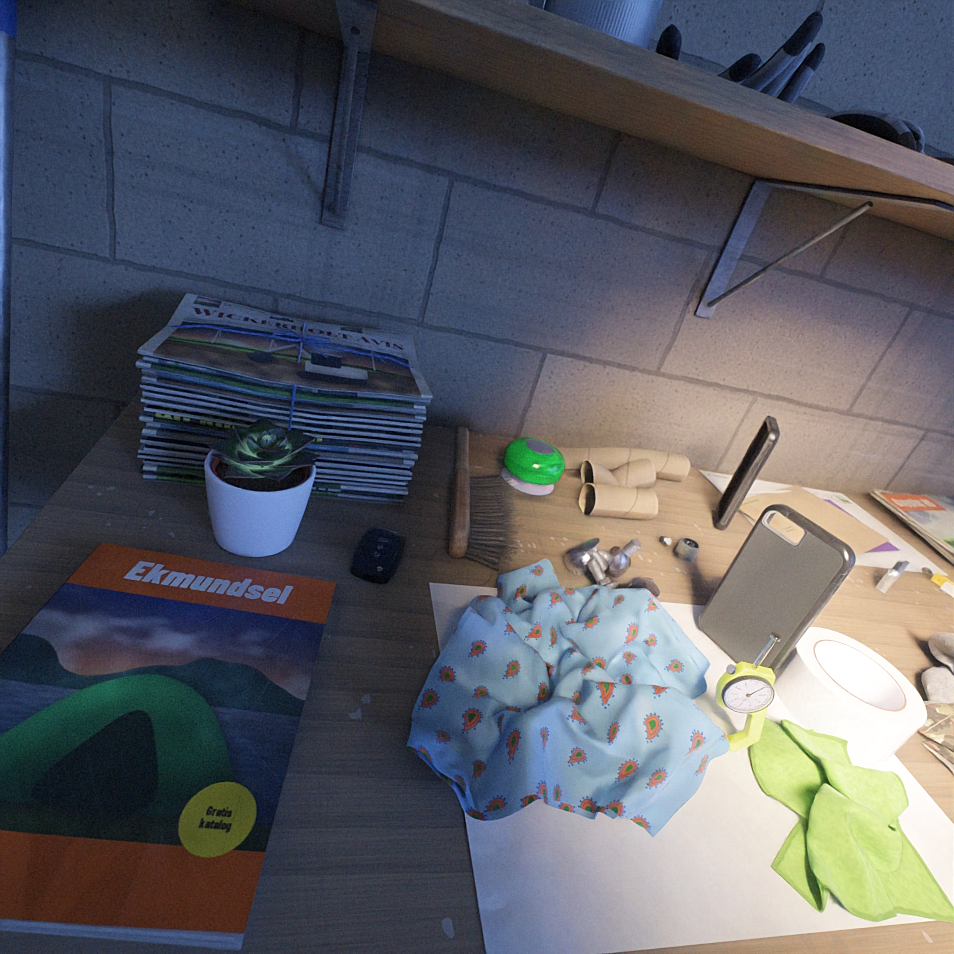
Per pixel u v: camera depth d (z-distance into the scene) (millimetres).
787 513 515
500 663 454
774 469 1062
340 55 640
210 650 411
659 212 787
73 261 700
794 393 981
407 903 318
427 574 566
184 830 308
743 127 461
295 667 415
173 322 611
